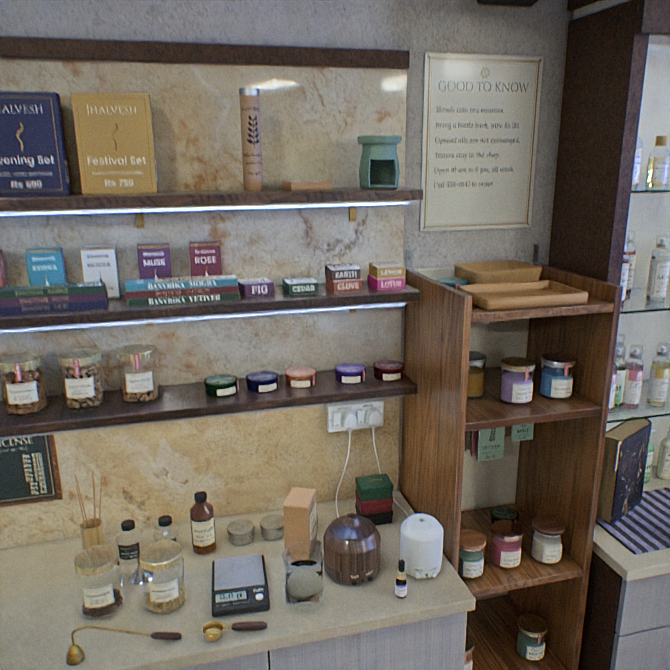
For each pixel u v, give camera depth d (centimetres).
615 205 148.4
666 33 138.1
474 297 143.0
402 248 164.8
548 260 178.4
